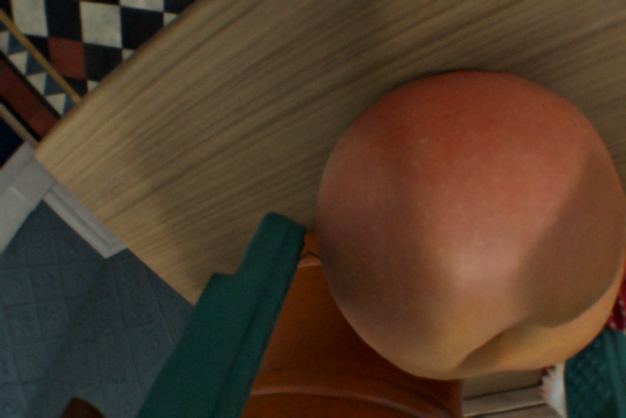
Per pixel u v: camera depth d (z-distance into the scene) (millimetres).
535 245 90
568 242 91
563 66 136
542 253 90
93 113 181
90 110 180
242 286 103
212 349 89
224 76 161
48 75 1183
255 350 92
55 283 1245
